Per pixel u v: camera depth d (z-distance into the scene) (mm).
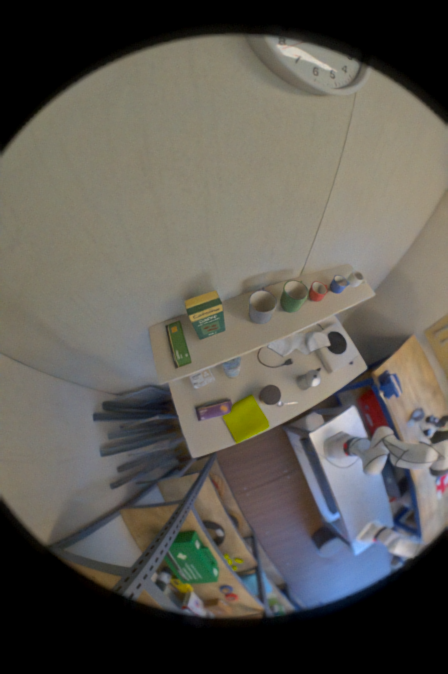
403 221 526
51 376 473
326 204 369
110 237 251
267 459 1363
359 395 1395
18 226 114
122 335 506
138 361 698
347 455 705
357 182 313
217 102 121
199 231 331
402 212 465
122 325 468
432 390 757
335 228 462
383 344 1370
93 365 567
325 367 909
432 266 688
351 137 192
